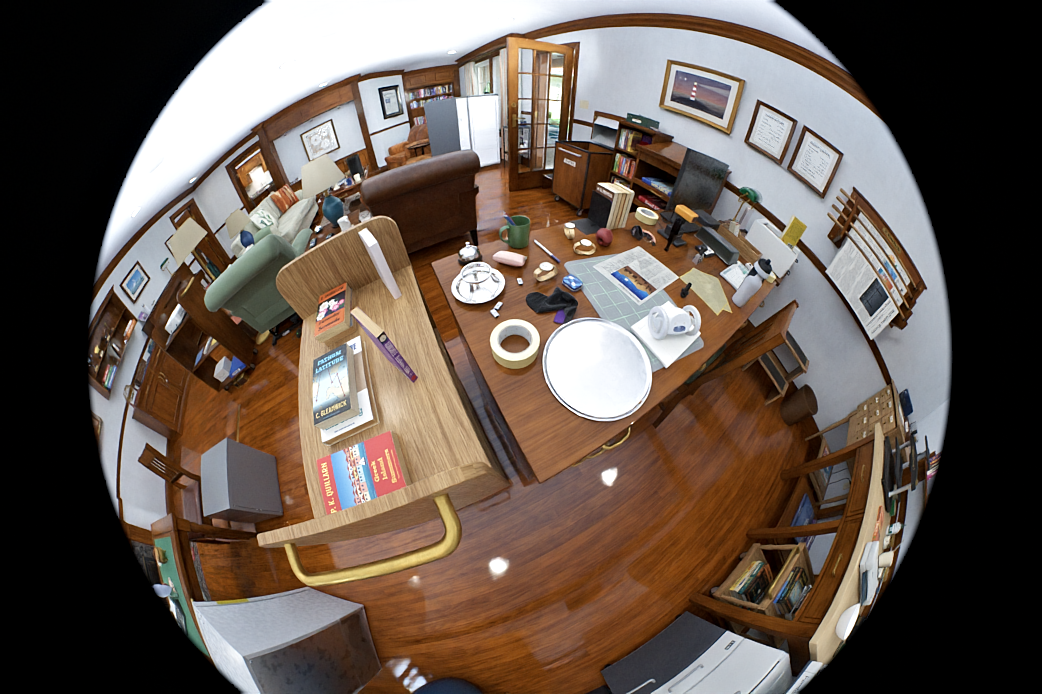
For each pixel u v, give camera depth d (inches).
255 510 24.93
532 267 29.68
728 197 47.10
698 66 22.75
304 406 18.00
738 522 33.98
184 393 40.97
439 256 78.57
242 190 78.70
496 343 21.90
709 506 37.63
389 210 52.57
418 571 32.79
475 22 36.66
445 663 20.84
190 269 53.35
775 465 39.37
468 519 39.29
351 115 97.88
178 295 17.94
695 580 28.80
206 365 39.14
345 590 27.23
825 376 33.62
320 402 15.88
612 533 37.38
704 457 43.79
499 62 88.25
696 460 43.66
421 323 23.04
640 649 20.09
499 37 58.90
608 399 20.65
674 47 22.71
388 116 120.17
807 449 39.15
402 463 15.66
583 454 18.30
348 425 16.35
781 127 17.05
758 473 39.36
